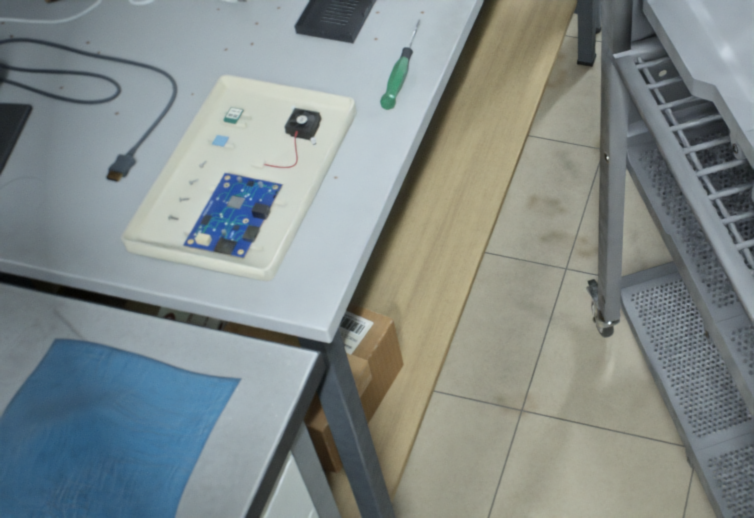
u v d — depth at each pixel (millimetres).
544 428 1945
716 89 1231
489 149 2092
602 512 1853
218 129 1279
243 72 1338
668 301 1940
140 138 1266
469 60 2234
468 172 2058
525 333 2062
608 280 1870
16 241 1186
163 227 1194
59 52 1357
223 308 1138
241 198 1206
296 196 1220
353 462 1408
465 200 2019
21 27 1383
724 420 1803
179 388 1079
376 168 1249
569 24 2562
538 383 1999
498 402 1975
